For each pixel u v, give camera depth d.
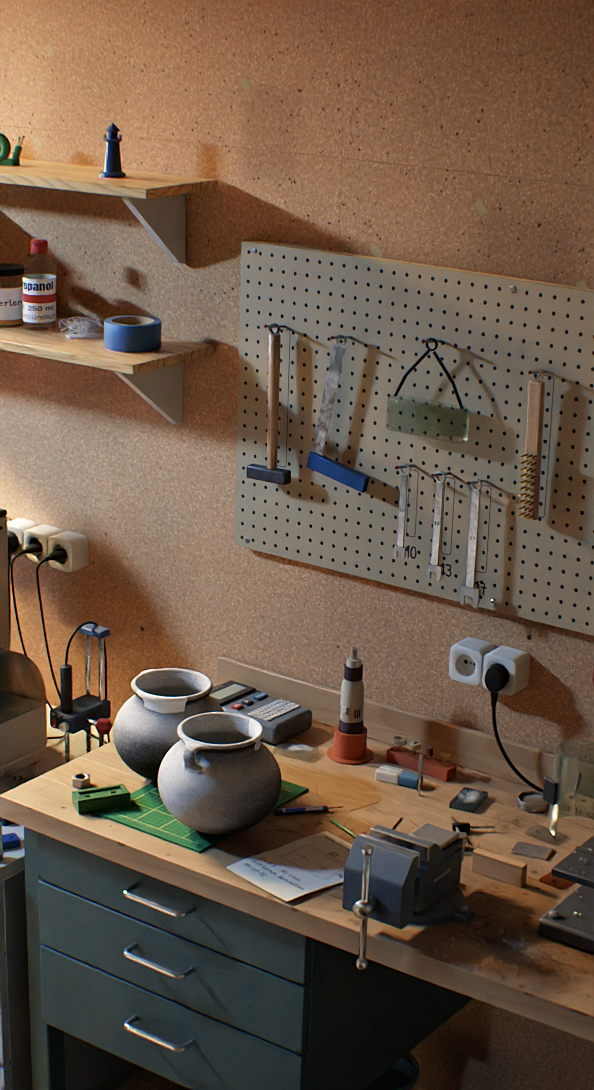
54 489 3.733
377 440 3.219
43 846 3.111
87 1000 3.142
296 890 2.824
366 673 3.386
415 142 3.062
